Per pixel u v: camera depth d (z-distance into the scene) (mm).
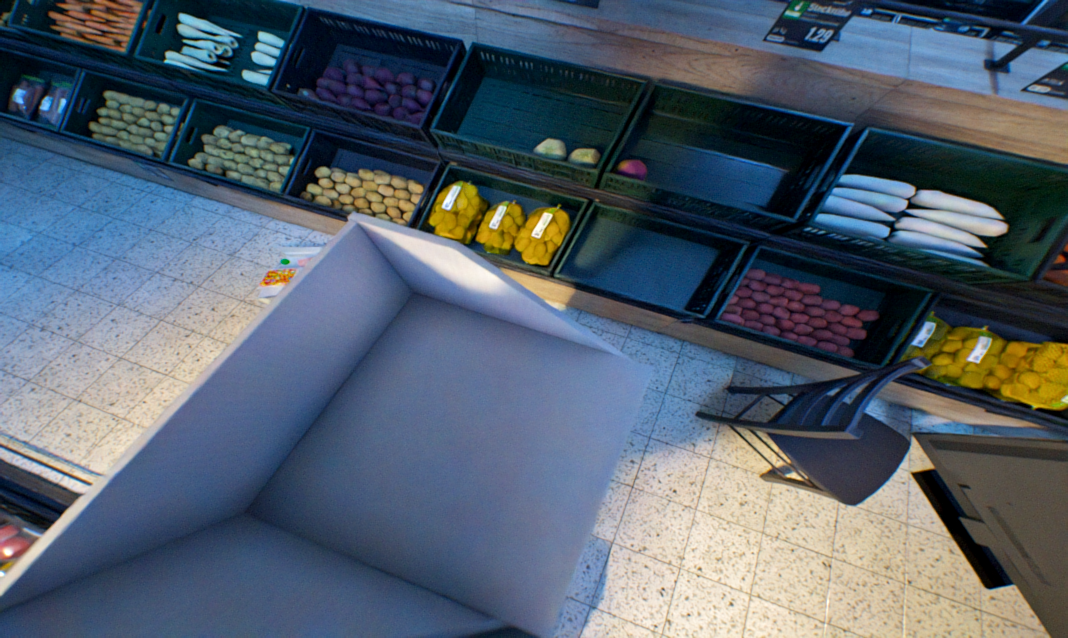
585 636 1374
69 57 1525
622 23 996
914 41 983
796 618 1412
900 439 1299
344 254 224
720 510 1574
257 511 269
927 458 1689
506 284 242
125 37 1402
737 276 1314
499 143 1298
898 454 1275
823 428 1015
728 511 1573
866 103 997
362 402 306
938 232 1077
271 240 2161
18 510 1359
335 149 1614
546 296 1880
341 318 258
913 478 1638
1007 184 1053
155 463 172
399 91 1297
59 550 149
